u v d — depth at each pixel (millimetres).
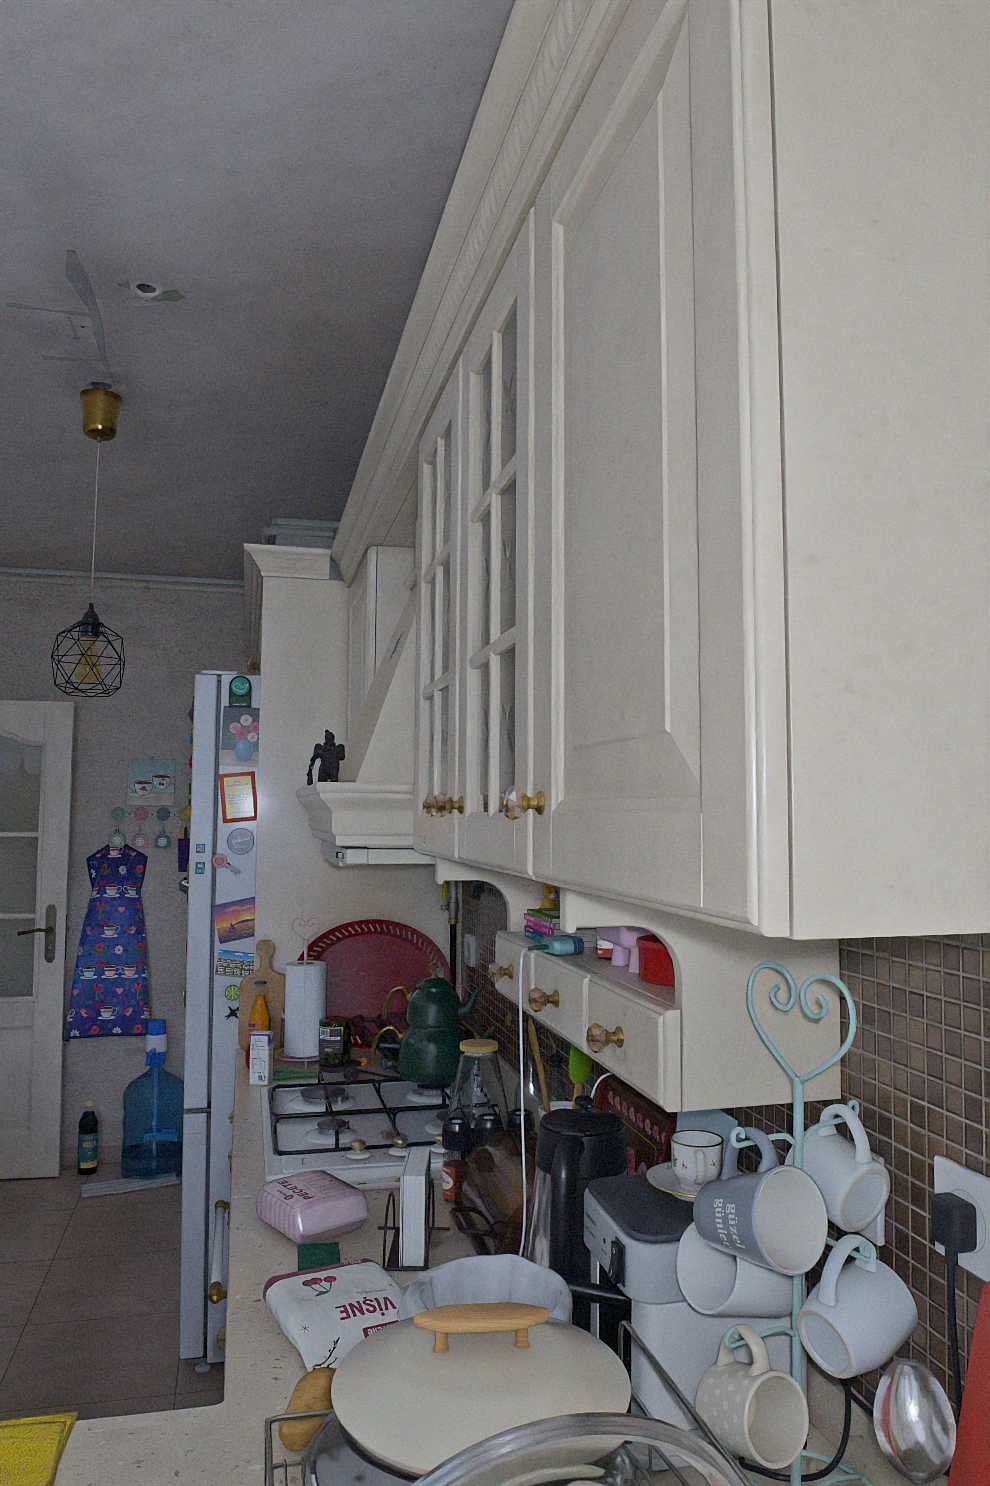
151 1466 948
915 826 565
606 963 1296
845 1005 1030
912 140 603
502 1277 1108
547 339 955
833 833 552
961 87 616
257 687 2848
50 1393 2568
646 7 723
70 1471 936
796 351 570
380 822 1674
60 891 4207
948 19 618
